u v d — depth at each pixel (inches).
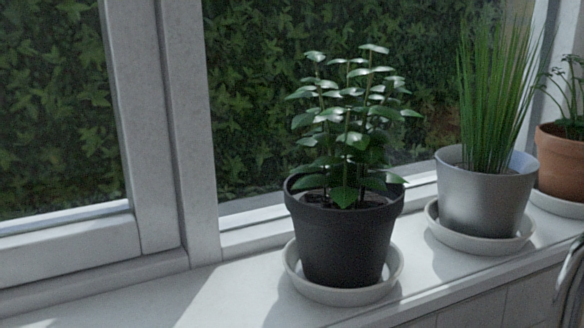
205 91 16.75
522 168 20.03
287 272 16.97
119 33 15.47
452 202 19.47
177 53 15.91
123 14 15.36
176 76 16.13
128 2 15.32
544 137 22.41
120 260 17.94
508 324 19.74
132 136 16.68
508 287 18.88
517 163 20.44
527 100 18.52
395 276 16.22
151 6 15.68
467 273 17.98
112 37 15.44
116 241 17.60
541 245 19.88
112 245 17.58
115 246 17.64
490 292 18.34
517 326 20.12
